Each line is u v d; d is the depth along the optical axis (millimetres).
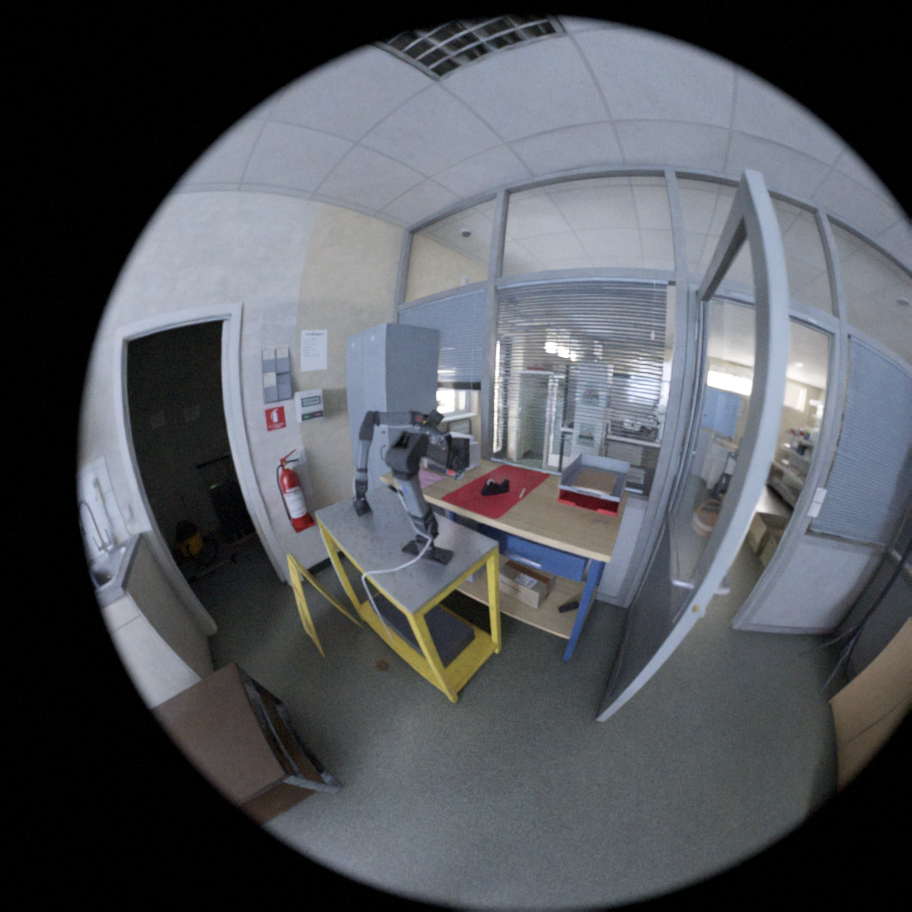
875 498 538
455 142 560
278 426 1135
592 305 1136
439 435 1123
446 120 374
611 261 2146
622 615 1486
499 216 1127
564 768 559
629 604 1578
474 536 950
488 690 968
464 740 676
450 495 1166
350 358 1434
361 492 1001
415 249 1648
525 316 1329
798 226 482
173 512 819
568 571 940
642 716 781
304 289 990
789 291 1304
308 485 1420
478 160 748
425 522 754
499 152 689
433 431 1148
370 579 689
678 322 965
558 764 581
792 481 3330
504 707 880
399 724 677
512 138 571
